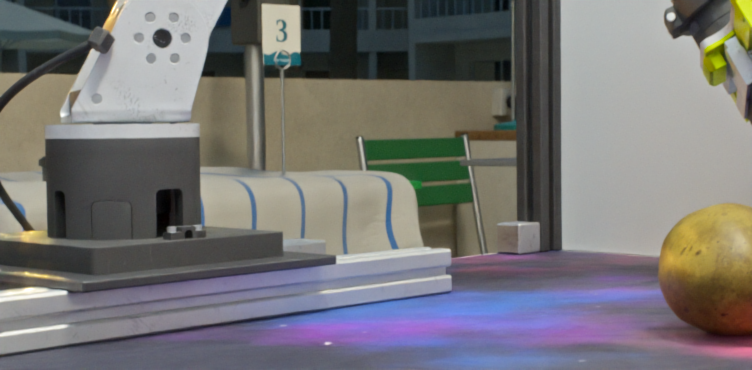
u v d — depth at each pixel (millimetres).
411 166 3852
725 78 988
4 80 3276
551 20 1294
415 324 845
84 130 851
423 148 3901
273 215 1954
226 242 864
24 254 849
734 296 742
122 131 849
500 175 4251
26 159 3320
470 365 702
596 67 1275
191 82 873
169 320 826
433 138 3940
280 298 886
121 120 865
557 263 1190
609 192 1270
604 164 1273
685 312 774
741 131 1176
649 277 1079
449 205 4371
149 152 855
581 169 1291
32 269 838
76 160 854
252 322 863
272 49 2176
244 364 714
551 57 1296
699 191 1206
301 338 797
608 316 870
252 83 3123
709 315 759
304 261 878
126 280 787
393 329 826
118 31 859
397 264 957
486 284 1045
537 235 1285
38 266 839
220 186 1916
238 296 868
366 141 3738
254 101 3124
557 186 1302
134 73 862
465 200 3995
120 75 860
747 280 739
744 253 742
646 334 797
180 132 869
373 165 3743
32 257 843
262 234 884
